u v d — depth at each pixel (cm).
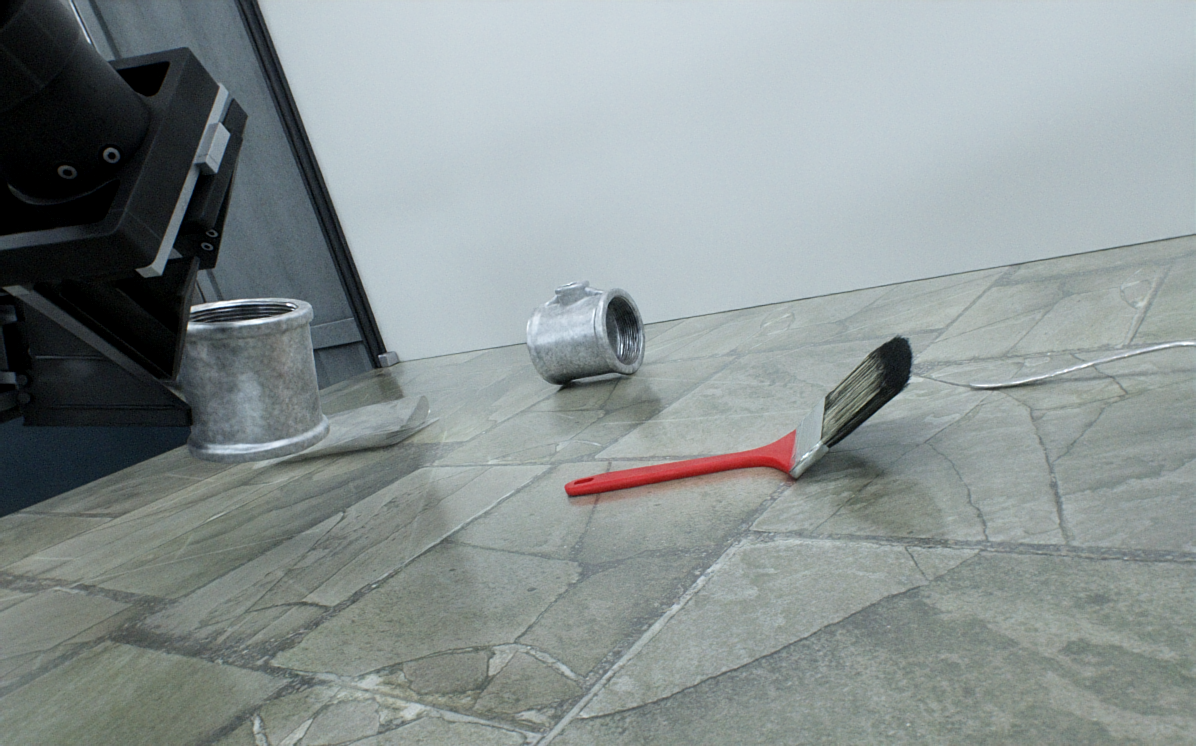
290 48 111.4
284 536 54.2
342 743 29.0
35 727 37.7
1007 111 66.7
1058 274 63.0
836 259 78.4
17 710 40.0
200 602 46.7
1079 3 62.2
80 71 30.8
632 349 73.3
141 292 36.1
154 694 37.2
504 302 105.2
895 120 71.5
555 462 52.9
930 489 34.8
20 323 44.8
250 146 145.8
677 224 86.8
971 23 66.1
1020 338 50.8
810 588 29.9
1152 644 22.9
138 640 43.9
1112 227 65.5
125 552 61.5
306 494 62.9
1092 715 21.0
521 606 34.9
